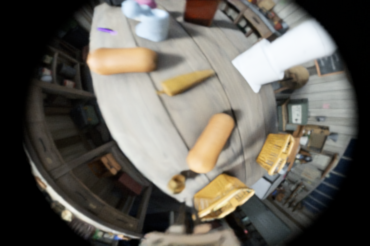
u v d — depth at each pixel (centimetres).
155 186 101.1
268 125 20.8
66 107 37.6
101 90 9.8
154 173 14.2
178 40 11.7
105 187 50.4
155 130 13.4
